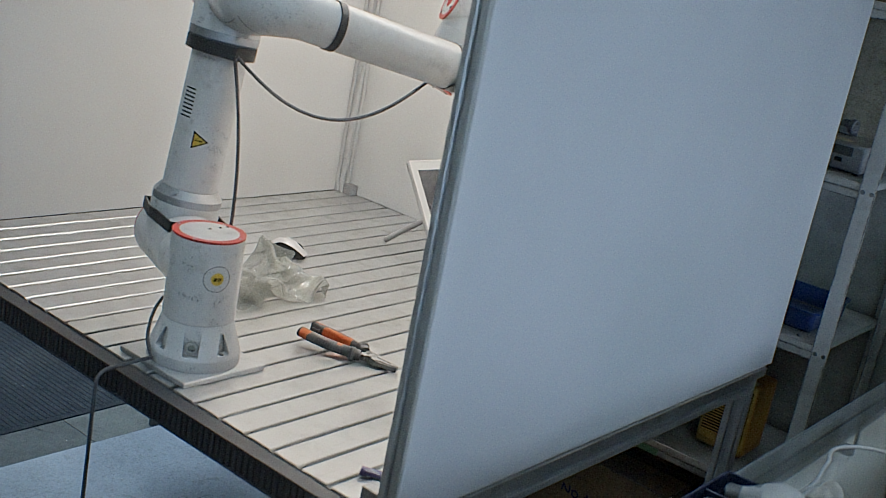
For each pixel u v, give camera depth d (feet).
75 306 6.616
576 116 5.020
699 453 8.938
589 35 4.894
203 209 6.241
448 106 9.486
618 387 6.207
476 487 5.384
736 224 6.718
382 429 5.823
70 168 8.119
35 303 6.554
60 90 7.861
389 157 9.950
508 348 5.205
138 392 5.845
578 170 5.176
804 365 9.550
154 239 6.186
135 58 8.241
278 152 9.613
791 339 8.238
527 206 4.950
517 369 5.326
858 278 9.198
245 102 9.162
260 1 5.664
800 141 7.059
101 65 8.045
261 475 5.323
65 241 7.647
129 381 5.884
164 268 6.041
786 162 6.996
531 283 5.178
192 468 8.935
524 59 4.591
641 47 5.254
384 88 9.907
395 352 6.898
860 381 9.182
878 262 9.087
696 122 5.912
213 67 6.061
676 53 5.521
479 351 5.027
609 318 5.868
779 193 7.068
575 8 4.750
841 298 7.970
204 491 8.640
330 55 9.715
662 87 5.523
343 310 7.368
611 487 9.471
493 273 4.914
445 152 4.560
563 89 4.874
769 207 7.017
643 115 5.469
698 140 5.995
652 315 6.244
